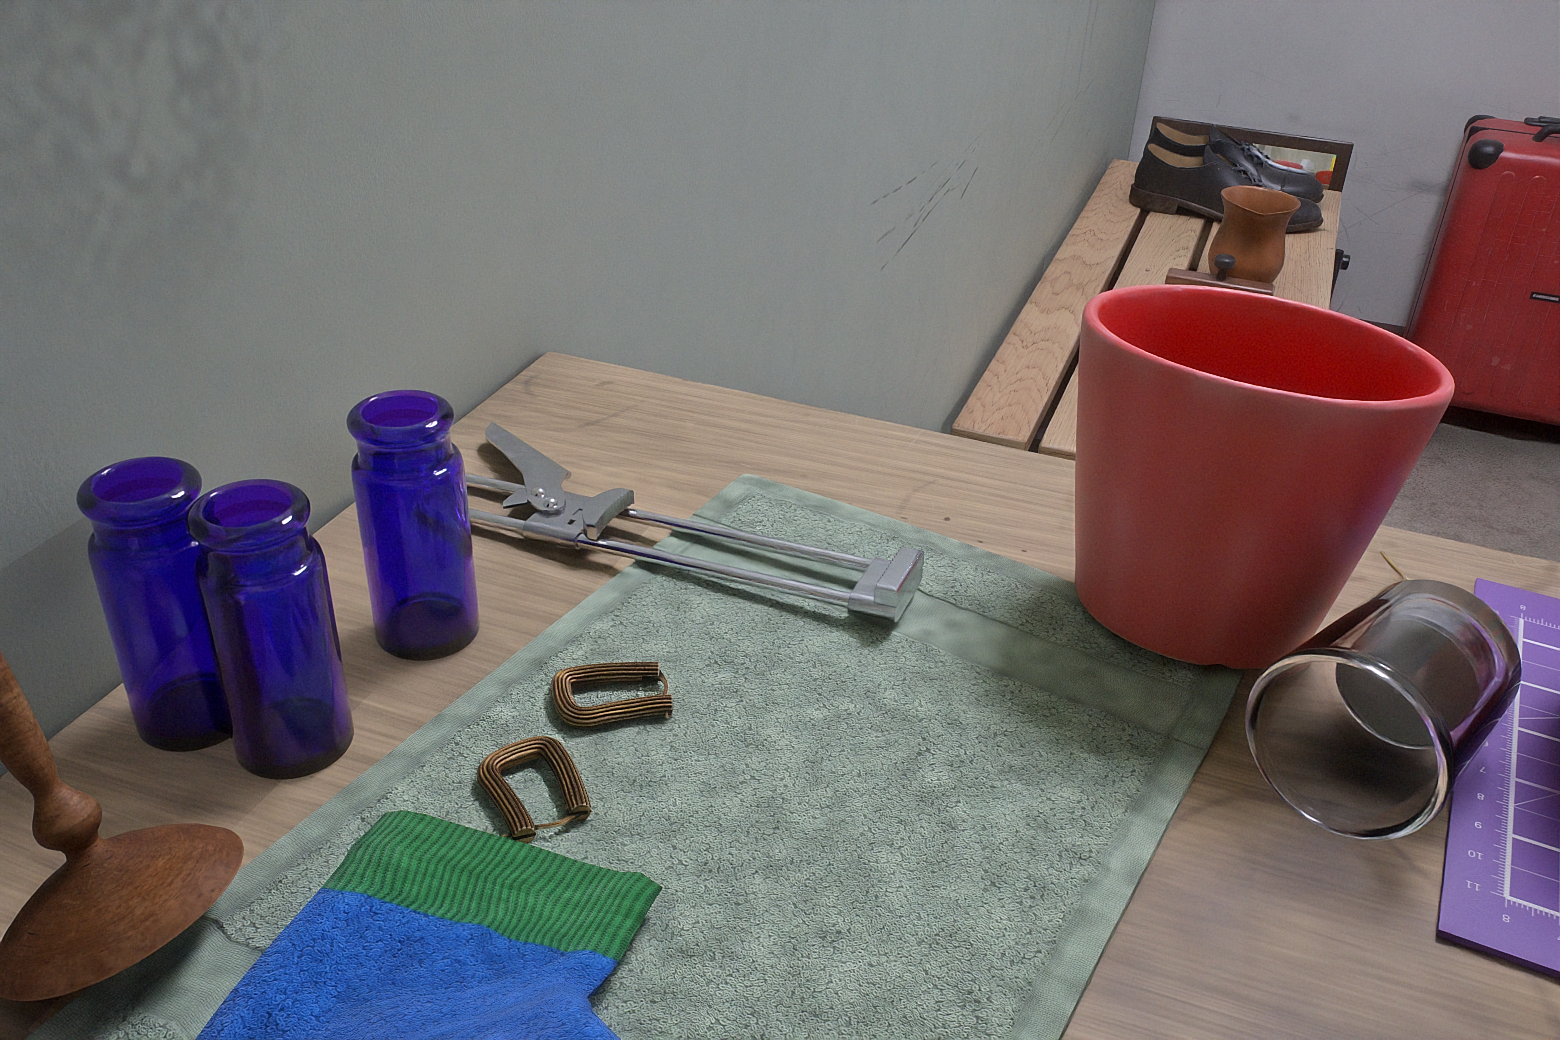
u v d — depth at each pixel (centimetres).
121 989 31.2
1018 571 47.2
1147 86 266.7
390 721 40.1
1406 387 42.2
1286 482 38.2
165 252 39.4
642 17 64.0
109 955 29.9
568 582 46.4
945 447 55.5
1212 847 37.0
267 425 45.3
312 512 48.7
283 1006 29.9
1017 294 183.3
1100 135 226.8
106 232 37.3
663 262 72.4
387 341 50.6
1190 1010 32.5
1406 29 246.0
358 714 40.3
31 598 37.6
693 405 57.8
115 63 36.3
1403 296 268.7
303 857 34.8
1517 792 38.9
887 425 56.9
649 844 35.7
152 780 37.6
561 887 33.2
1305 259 202.2
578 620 43.8
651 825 36.3
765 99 81.0
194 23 38.5
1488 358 245.6
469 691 40.6
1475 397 249.7
